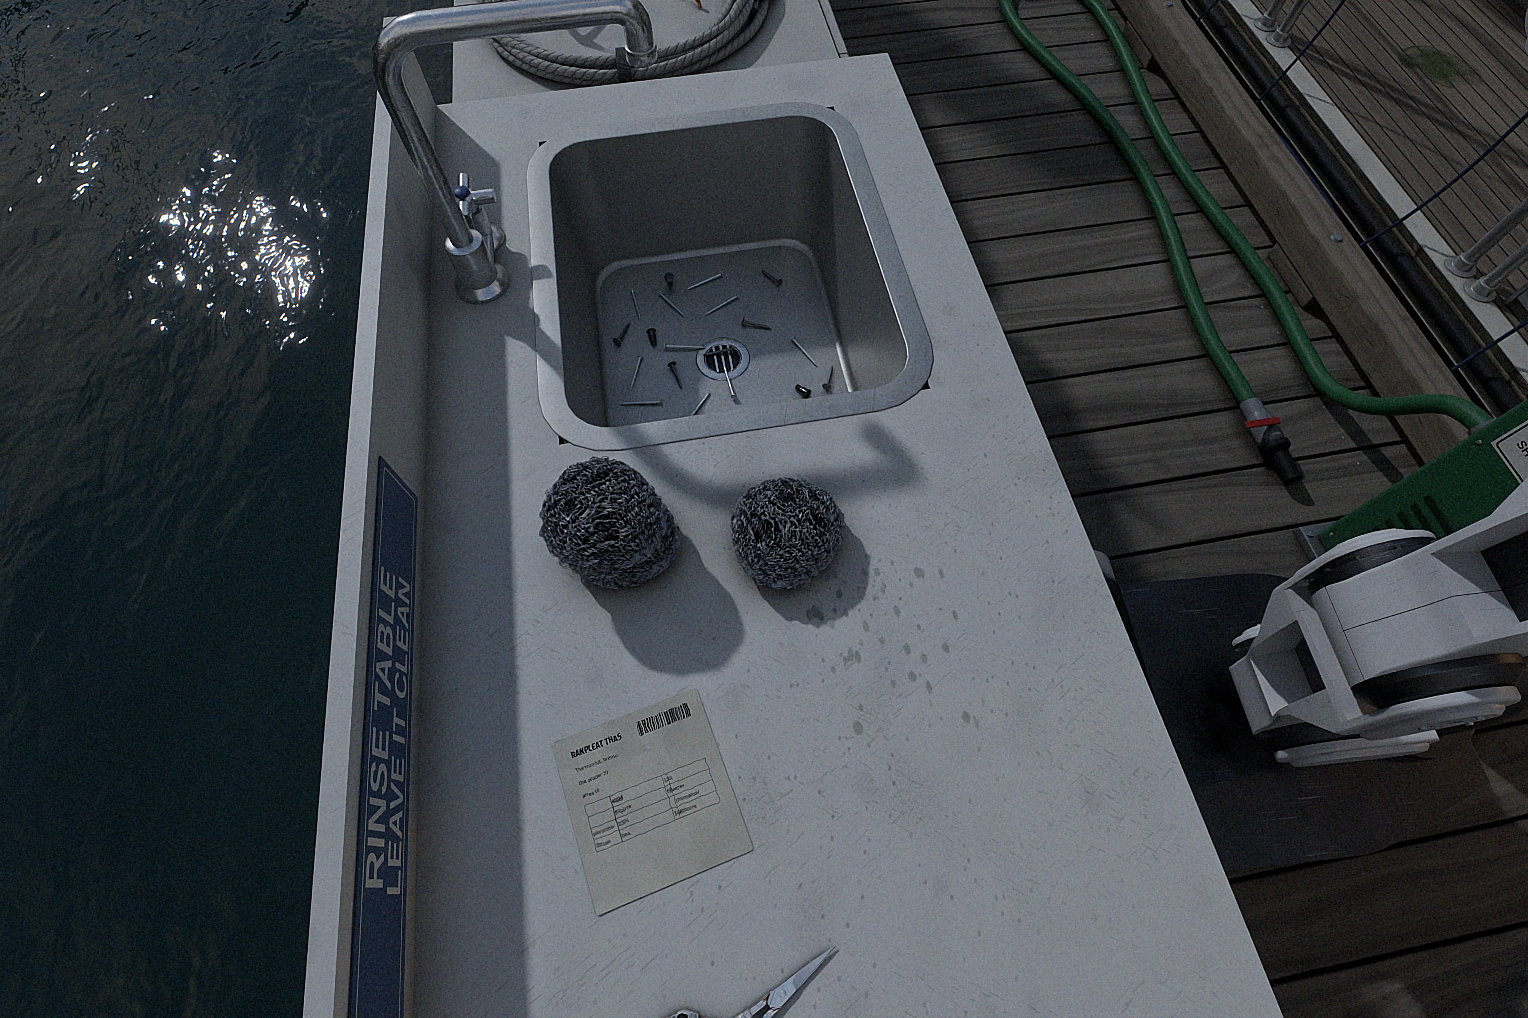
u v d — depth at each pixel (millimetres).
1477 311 1783
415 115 518
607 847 461
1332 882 1237
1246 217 1924
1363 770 1155
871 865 456
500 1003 425
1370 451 1610
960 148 2046
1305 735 1026
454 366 627
